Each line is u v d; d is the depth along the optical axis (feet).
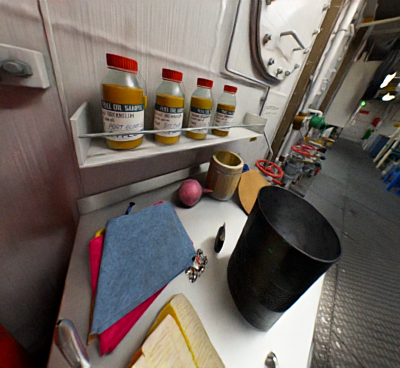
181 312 0.493
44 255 0.894
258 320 0.582
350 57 3.874
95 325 0.499
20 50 0.496
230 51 1.144
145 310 0.580
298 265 0.430
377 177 9.341
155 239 0.804
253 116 1.695
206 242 0.915
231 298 0.685
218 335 0.577
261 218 0.529
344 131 22.789
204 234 0.962
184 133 1.134
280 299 0.501
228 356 0.536
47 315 1.090
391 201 6.720
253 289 0.563
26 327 1.015
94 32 0.640
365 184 7.942
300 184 6.517
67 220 0.899
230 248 0.909
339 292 2.850
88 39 0.637
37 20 0.531
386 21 3.126
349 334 2.325
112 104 0.600
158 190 1.255
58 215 0.852
